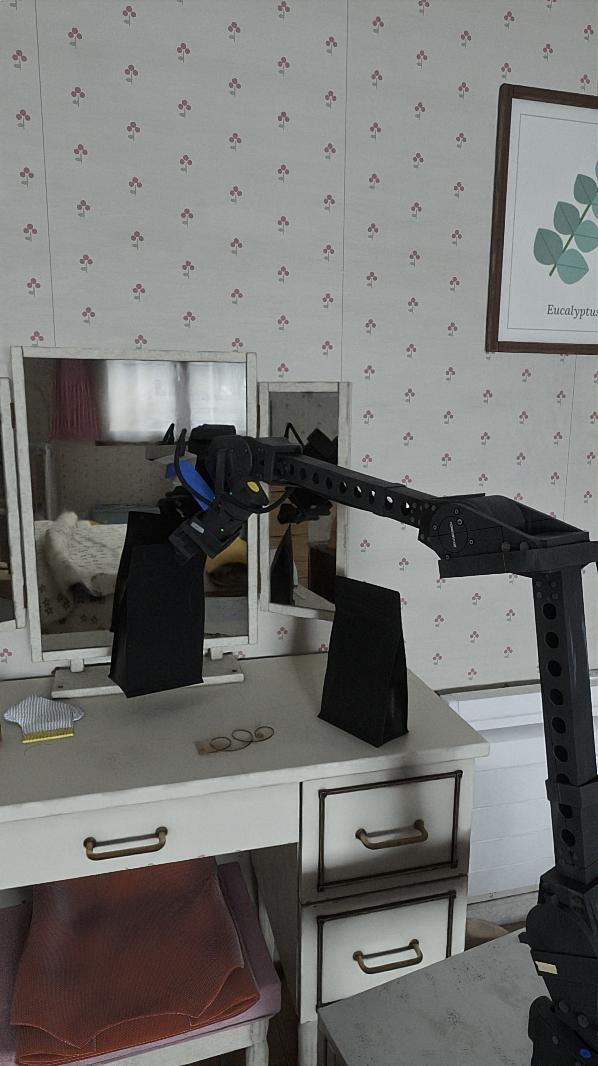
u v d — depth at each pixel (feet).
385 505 2.779
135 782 3.149
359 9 4.142
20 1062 2.832
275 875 4.068
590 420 5.058
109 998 3.137
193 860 3.880
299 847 3.474
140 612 3.566
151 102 3.942
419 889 3.653
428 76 4.316
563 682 2.112
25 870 3.076
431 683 5.108
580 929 2.059
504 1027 2.406
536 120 4.517
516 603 5.175
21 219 3.878
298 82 4.126
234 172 4.123
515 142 4.507
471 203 4.534
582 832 2.117
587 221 4.738
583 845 2.119
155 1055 3.177
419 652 5.035
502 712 4.966
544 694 2.170
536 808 5.081
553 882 2.156
